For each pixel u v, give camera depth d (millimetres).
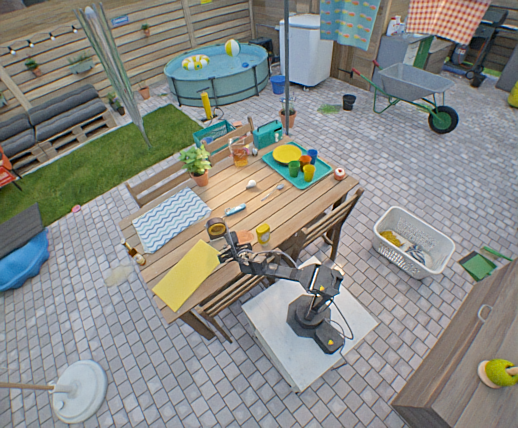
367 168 2683
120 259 2208
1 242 1997
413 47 3111
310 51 3394
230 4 4463
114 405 1456
